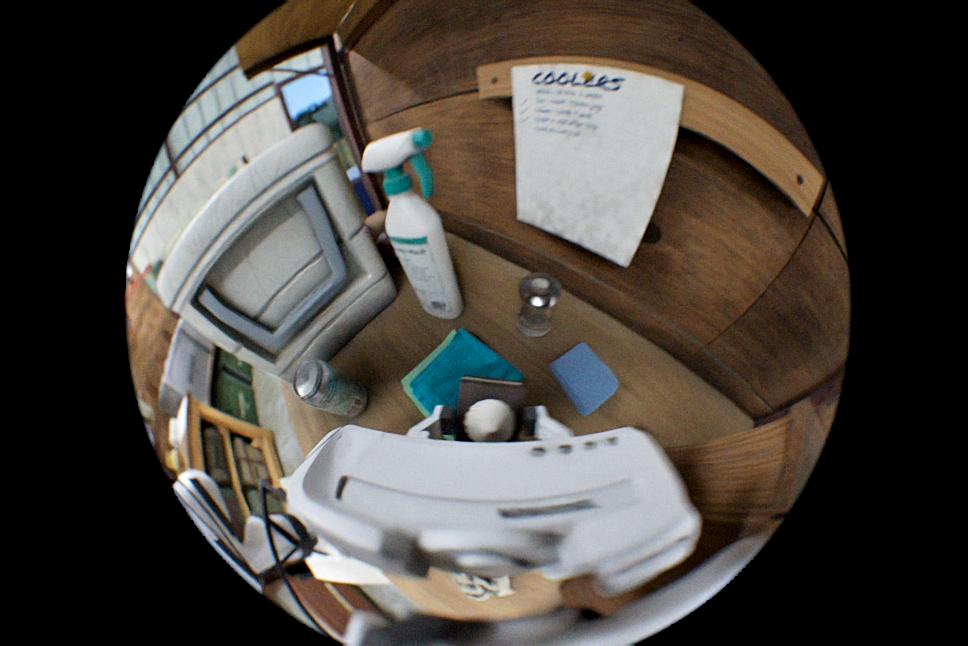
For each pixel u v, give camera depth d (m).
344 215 0.239
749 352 0.149
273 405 0.996
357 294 0.328
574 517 0.053
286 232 0.190
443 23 0.120
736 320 0.159
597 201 0.212
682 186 0.142
